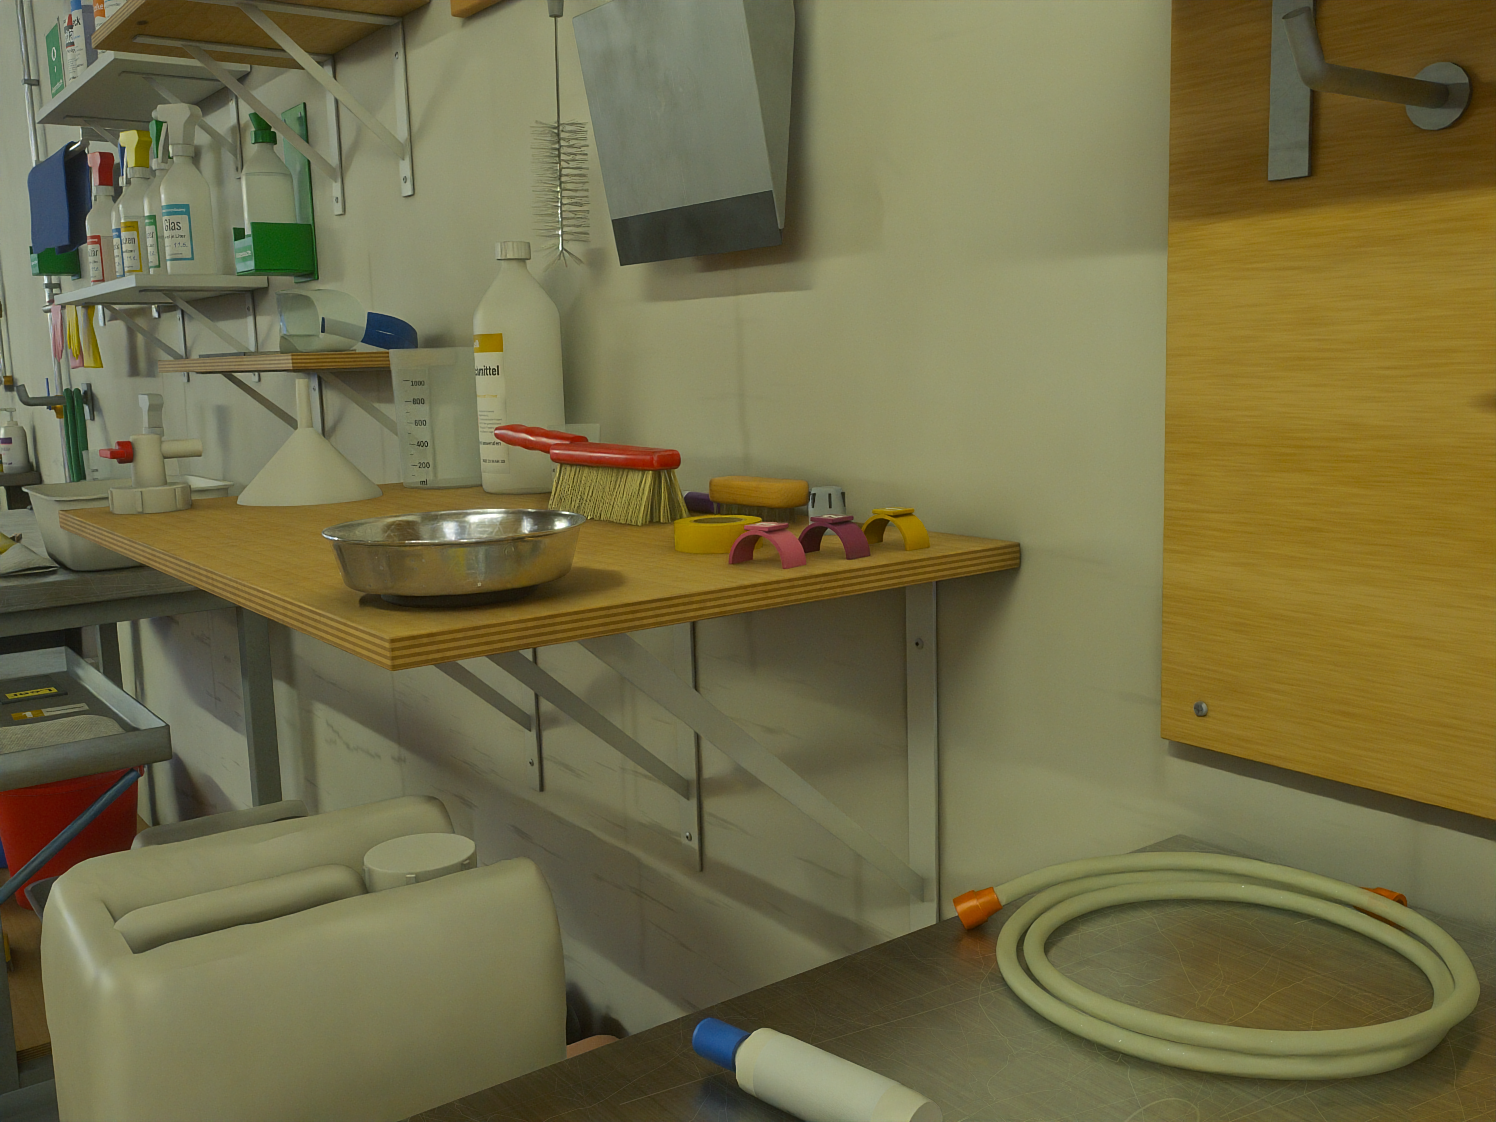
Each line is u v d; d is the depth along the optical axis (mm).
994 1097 564
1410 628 719
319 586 850
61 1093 836
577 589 812
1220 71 773
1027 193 918
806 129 1093
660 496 1123
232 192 2291
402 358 1470
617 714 1441
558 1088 581
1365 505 732
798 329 1129
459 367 1658
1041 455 933
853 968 685
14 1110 1975
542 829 1615
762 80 1037
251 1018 723
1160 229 837
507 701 1578
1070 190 889
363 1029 757
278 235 1974
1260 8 749
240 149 2227
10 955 2428
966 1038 613
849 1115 522
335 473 1384
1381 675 735
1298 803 804
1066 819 951
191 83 2221
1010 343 945
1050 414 923
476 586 742
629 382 1349
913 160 1000
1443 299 687
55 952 811
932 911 1067
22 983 2388
